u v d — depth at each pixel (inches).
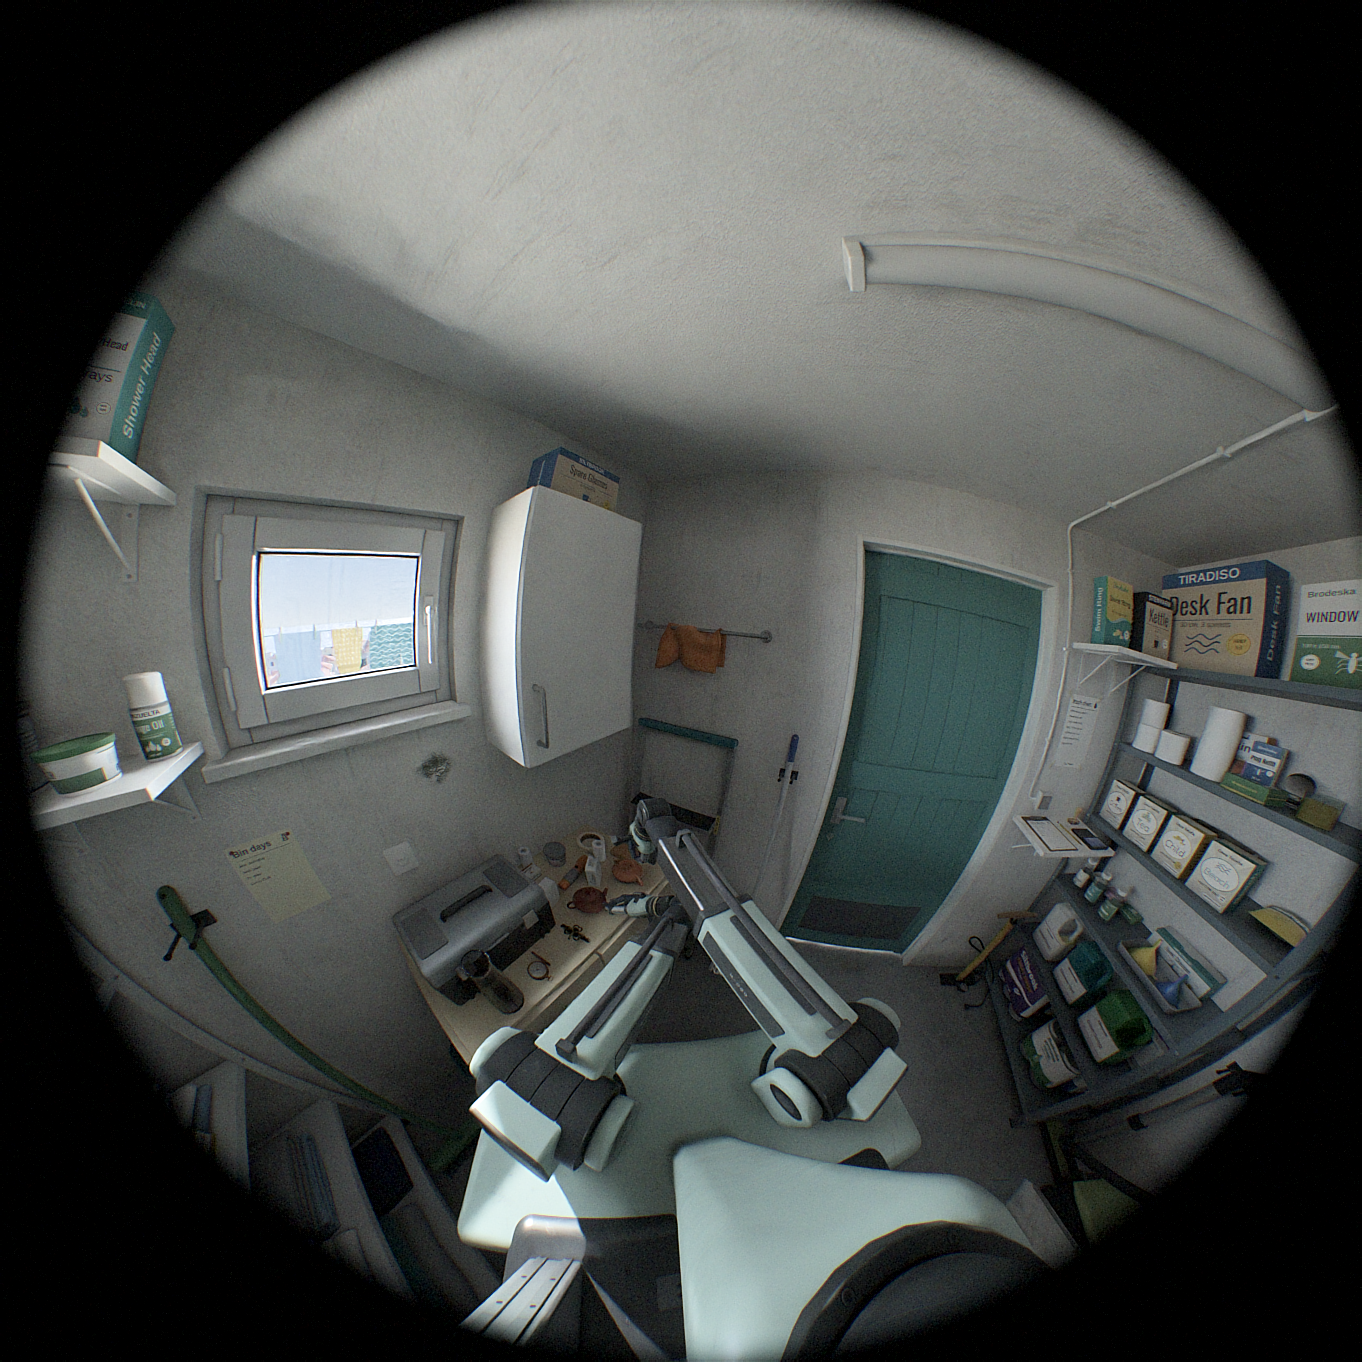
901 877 38.97
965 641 32.36
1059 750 22.17
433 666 20.92
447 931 12.26
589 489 26.93
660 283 7.80
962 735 33.71
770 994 8.44
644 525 47.21
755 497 39.36
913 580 34.41
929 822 36.66
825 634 38.38
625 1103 3.23
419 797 18.47
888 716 39.08
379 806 14.11
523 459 23.73
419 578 17.96
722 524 42.06
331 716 11.17
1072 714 20.82
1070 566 18.42
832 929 45.33
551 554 22.59
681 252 5.53
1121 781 13.27
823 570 37.24
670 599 47.18
